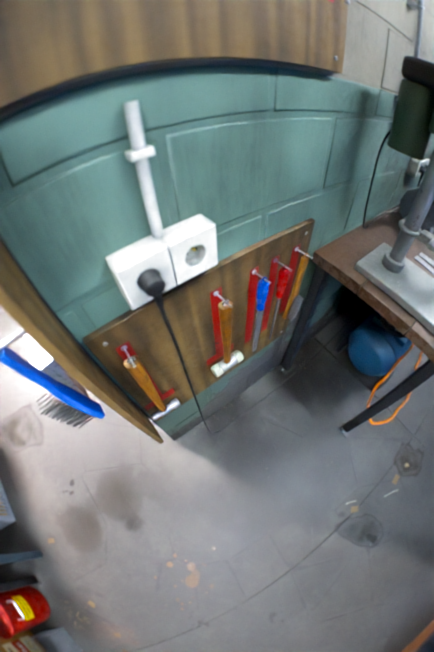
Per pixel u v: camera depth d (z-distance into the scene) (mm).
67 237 293
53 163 217
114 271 333
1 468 1018
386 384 1311
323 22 203
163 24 146
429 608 490
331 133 445
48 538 835
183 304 517
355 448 1123
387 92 421
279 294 672
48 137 191
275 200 500
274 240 563
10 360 262
